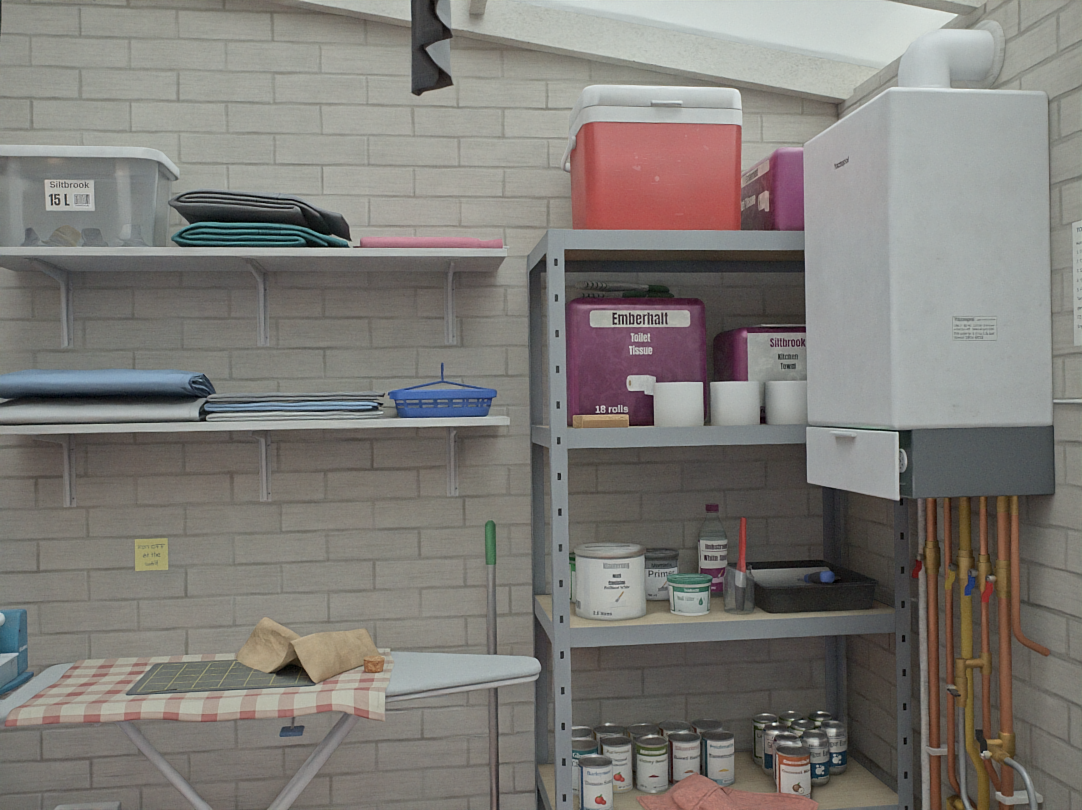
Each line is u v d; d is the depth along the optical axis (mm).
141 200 2467
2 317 2426
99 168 2382
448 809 2559
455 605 2562
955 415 1778
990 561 1929
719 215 2307
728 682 2653
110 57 2459
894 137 1766
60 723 1888
